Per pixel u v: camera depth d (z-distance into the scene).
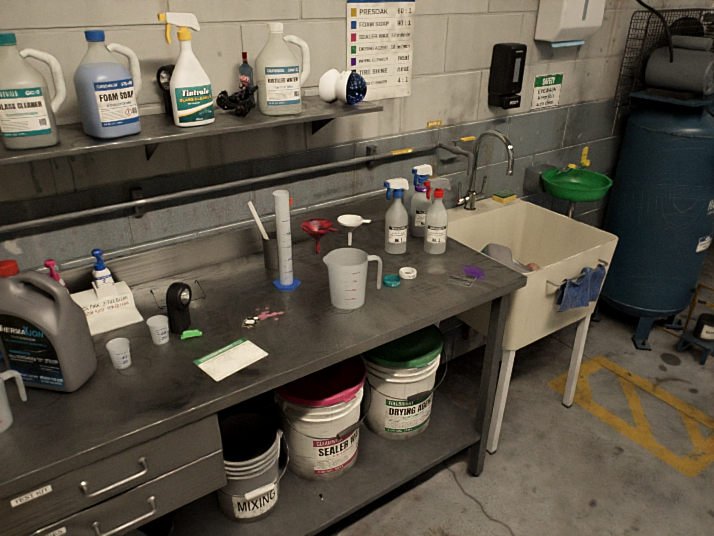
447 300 1.665
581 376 2.783
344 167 2.038
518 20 2.250
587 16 2.276
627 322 3.223
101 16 1.425
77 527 1.201
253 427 1.829
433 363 1.973
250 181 1.789
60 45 1.398
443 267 1.853
